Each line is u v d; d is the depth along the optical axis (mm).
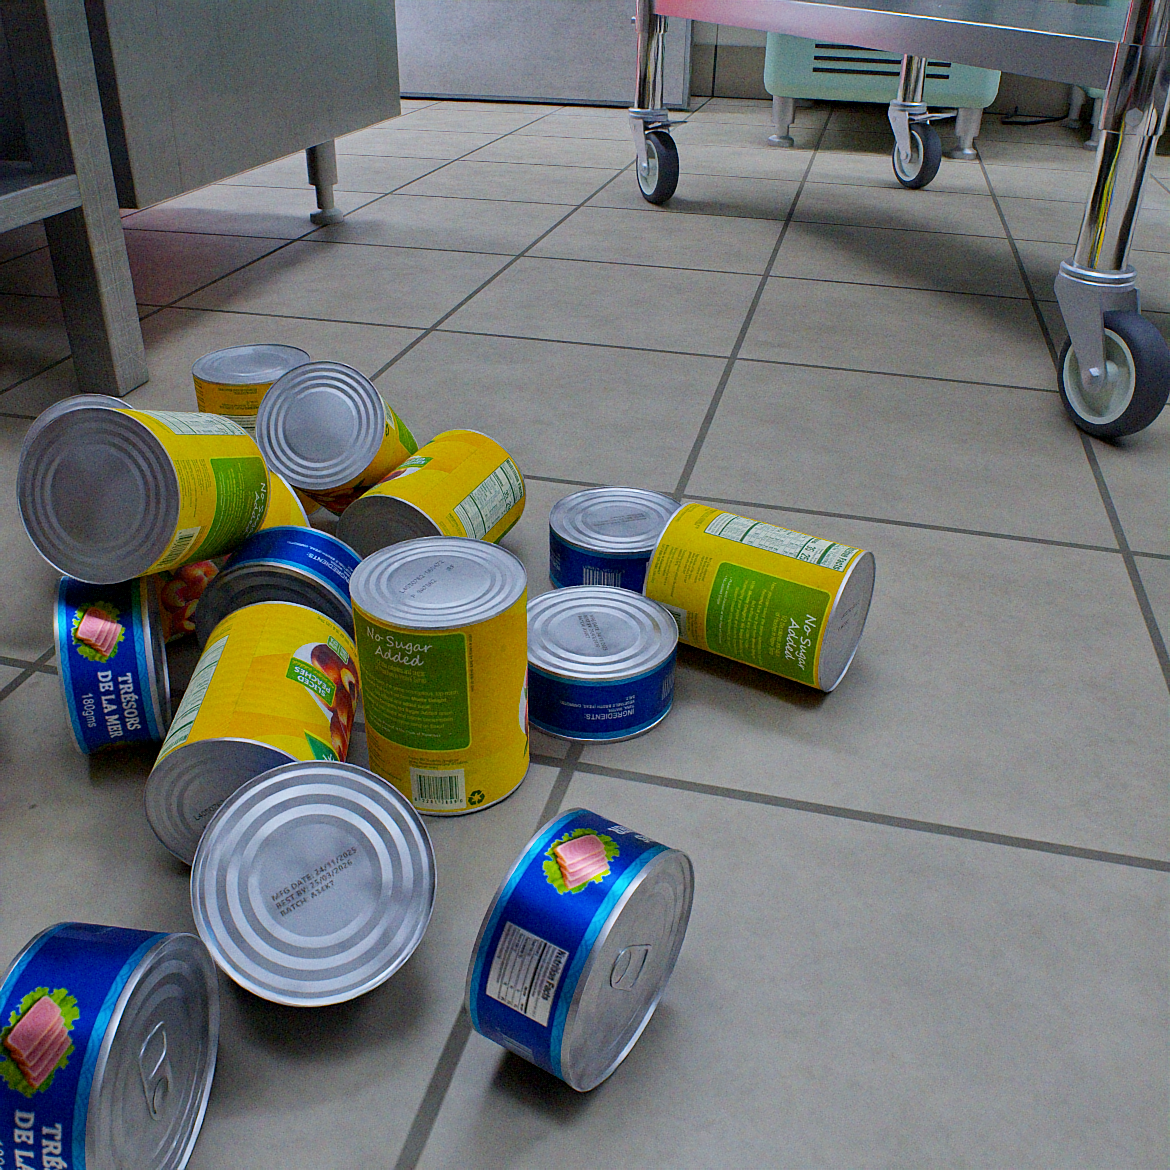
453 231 1443
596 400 928
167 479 460
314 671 476
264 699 445
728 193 1679
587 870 350
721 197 1652
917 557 702
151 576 539
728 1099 373
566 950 335
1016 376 996
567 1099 372
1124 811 499
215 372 693
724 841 481
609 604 577
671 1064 385
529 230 1451
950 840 482
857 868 468
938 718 558
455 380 965
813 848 478
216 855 379
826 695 574
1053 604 655
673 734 545
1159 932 437
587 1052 356
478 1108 369
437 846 476
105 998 304
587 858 354
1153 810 499
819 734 546
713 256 1346
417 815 399
